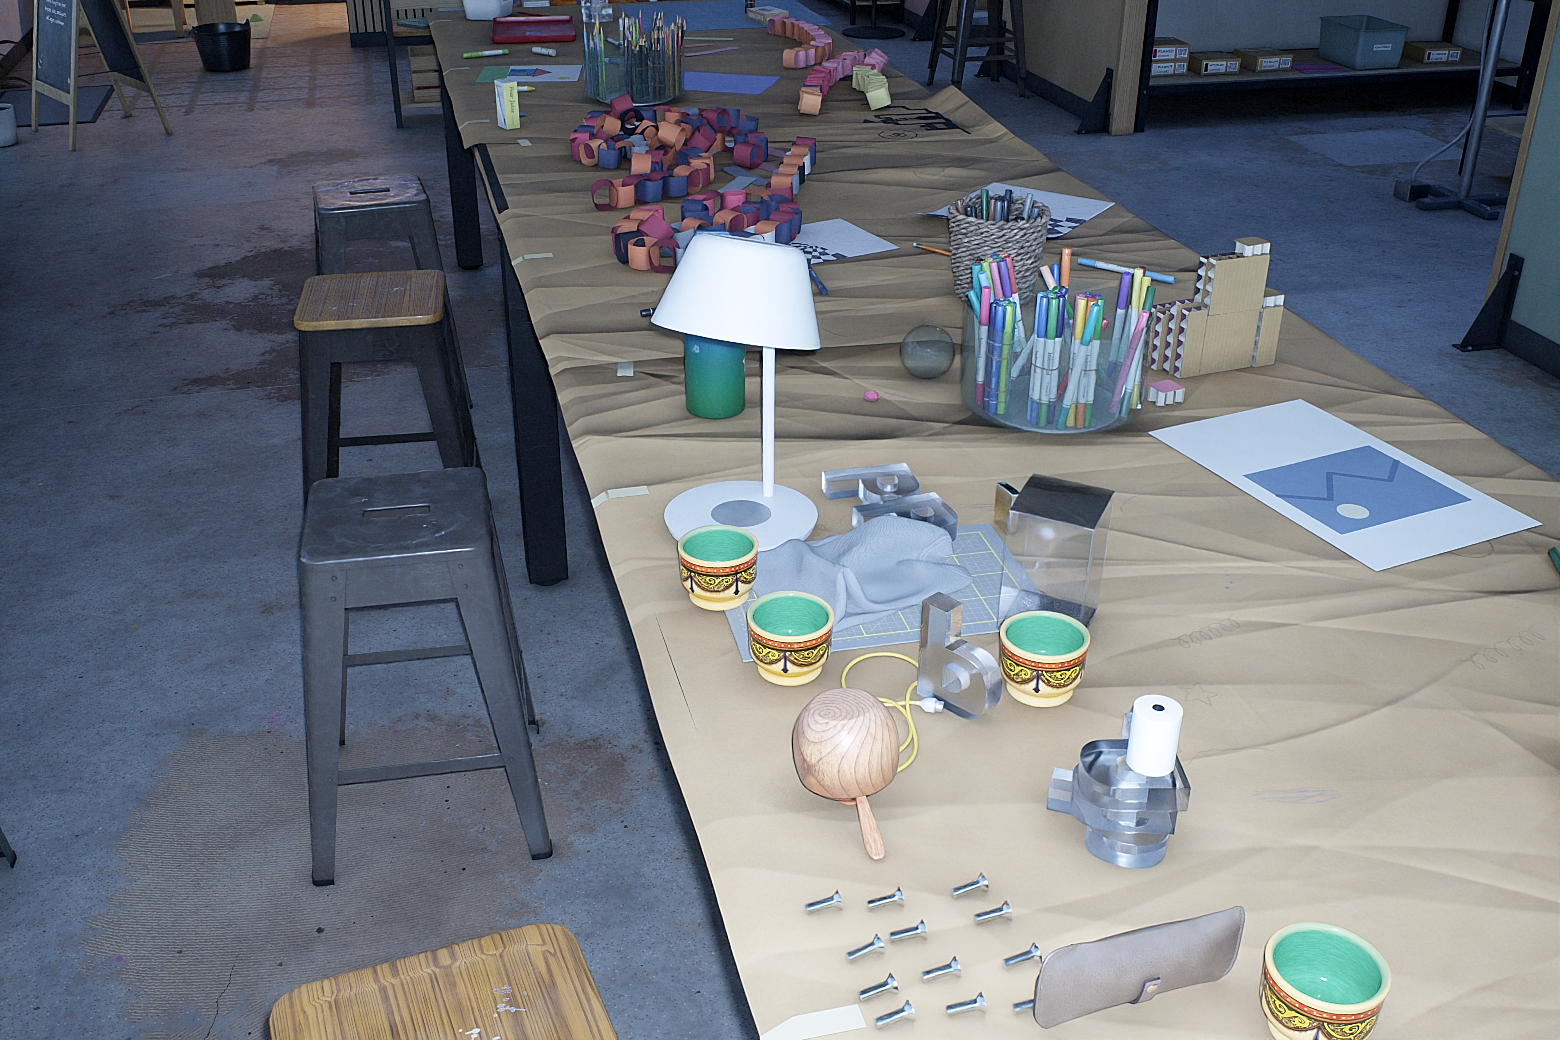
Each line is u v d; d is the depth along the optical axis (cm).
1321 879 131.1
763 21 493.3
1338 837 136.0
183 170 676.9
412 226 419.2
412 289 342.1
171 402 447.4
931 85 831.7
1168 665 160.8
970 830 137.0
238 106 788.4
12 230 598.3
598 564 362.1
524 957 158.1
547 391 329.8
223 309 517.6
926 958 122.9
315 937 251.3
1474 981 120.4
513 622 289.5
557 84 413.9
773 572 174.6
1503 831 136.7
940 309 257.0
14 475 404.3
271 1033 148.6
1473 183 660.2
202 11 956.8
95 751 296.3
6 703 310.6
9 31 879.7
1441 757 146.5
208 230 597.4
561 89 408.4
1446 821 138.0
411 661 324.9
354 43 927.7
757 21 496.5
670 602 172.2
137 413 440.3
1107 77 728.0
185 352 482.6
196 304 522.0
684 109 364.4
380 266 557.8
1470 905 128.1
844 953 123.4
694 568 166.9
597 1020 150.2
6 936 251.0
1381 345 488.7
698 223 282.7
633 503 193.8
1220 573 178.1
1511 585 175.6
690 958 247.3
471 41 469.2
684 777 145.6
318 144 717.4
